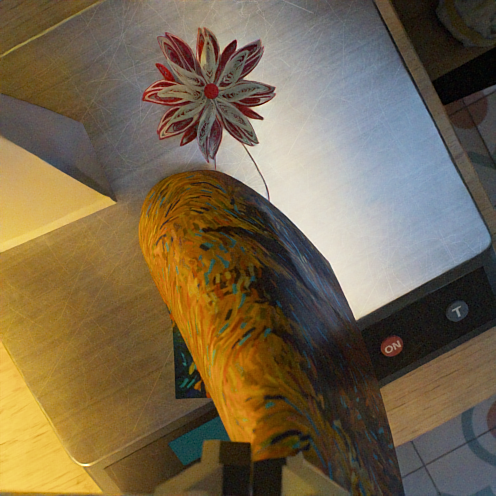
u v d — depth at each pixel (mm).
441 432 1355
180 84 415
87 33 418
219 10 420
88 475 496
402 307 457
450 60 800
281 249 332
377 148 430
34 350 432
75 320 431
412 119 430
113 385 435
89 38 418
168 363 436
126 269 430
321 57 424
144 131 424
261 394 218
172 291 314
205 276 287
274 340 244
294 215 431
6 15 468
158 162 425
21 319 430
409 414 501
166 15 419
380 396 336
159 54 420
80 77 420
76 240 427
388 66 426
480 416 1355
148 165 425
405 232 435
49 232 426
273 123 426
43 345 432
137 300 432
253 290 272
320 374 253
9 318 430
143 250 383
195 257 302
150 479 468
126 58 420
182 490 175
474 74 608
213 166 427
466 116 1307
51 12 469
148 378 436
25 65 418
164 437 457
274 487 195
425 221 435
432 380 500
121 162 425
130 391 436
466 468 1362
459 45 799
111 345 433
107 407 436
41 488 495
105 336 433
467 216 436
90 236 427
